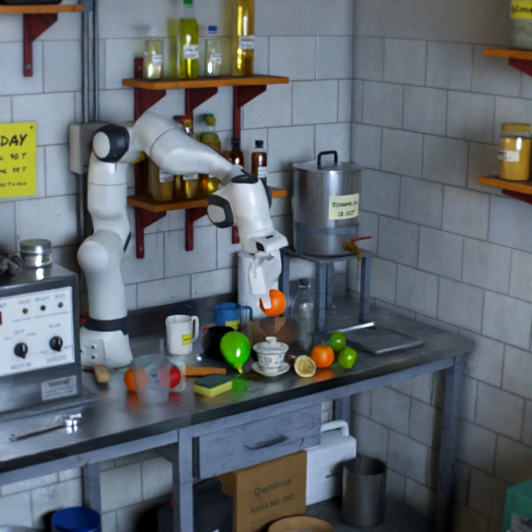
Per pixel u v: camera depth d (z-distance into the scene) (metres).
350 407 3.873
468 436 3.396
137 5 3.070
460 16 3.180
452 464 3.419
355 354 3.020
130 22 3.068
